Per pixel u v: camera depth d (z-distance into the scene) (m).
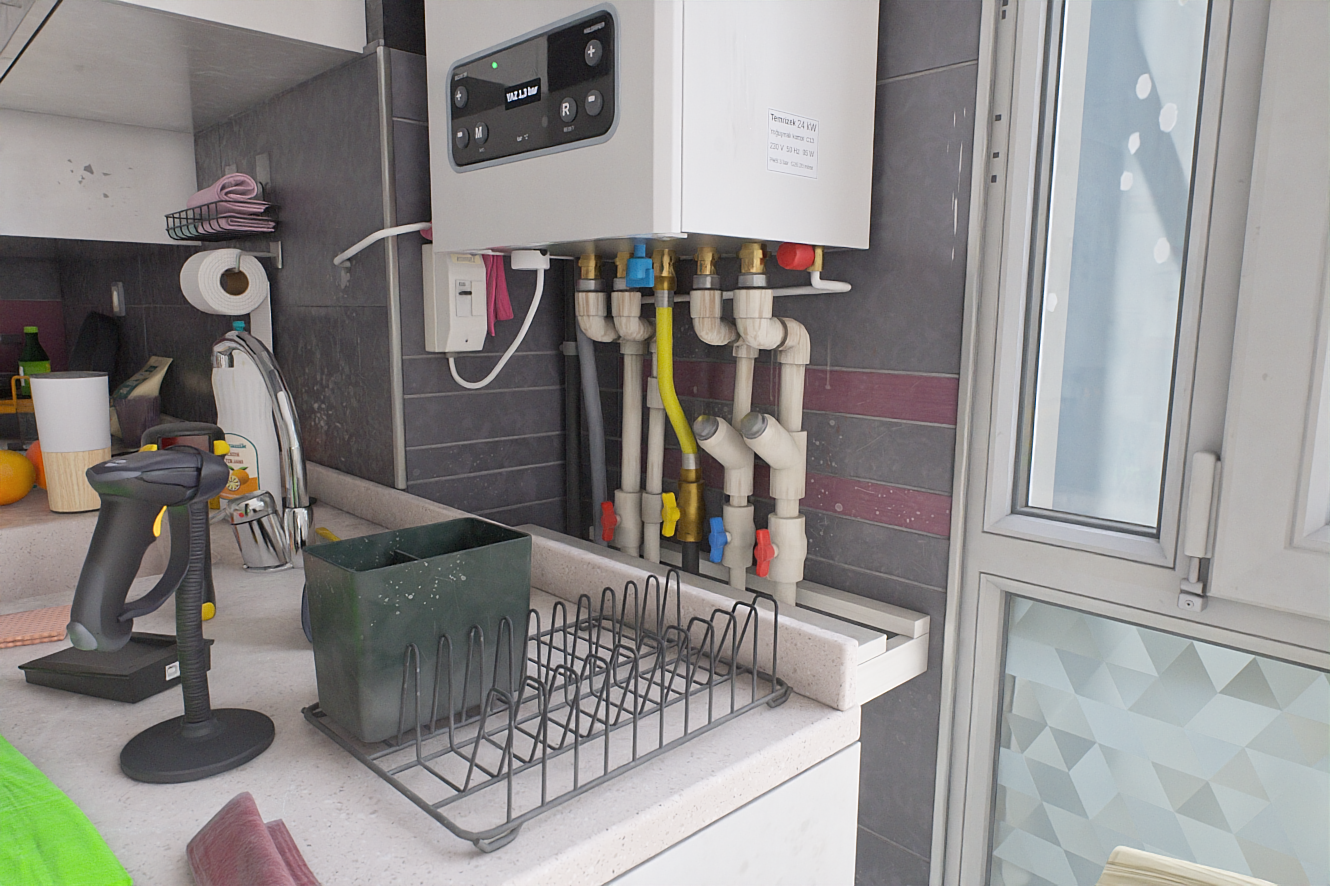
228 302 1.329
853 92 0.845
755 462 1.052
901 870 0.956
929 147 0.845
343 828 0.472
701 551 1.131
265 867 0.396
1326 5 0.606
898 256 0.882
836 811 0.625
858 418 0.937
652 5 0.679
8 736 0.570
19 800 0.483
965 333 0.833
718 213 0.737
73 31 1.002
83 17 0.953
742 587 1.011
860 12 0.838
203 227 1.322
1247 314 0.658
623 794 0.508
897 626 0.894
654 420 1.080
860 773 0.983
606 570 0.795
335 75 1.139
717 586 0.987
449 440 1.165
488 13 0.840
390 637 0.536
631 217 0.721
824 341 0.958
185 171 1.584
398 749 0.538
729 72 0.727
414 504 1.057
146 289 1.930
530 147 0.811
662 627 0.696
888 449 0.913
